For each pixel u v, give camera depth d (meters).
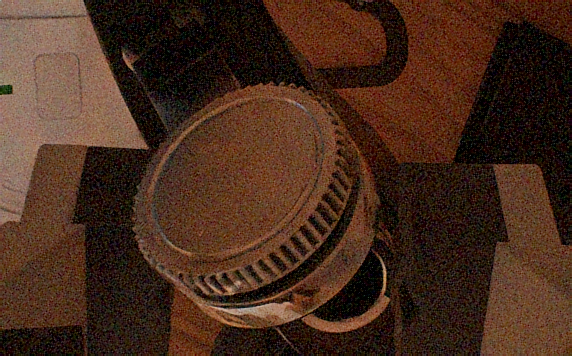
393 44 0.541
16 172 0.452
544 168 0.563
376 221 0.141
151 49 0.165
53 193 0.157
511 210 0.158
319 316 0.173
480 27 0.563
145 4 0.169
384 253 0.172
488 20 0.564
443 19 0.556
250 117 0.143
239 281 0.135
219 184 0.140
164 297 0.160
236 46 0.172
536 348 0.151
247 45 0.173
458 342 0.160
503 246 0.153
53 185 0.158
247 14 0.171
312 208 0.134
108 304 0.158
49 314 0.151
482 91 0.561
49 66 0.452
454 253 0.154
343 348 0.189
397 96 0.550
